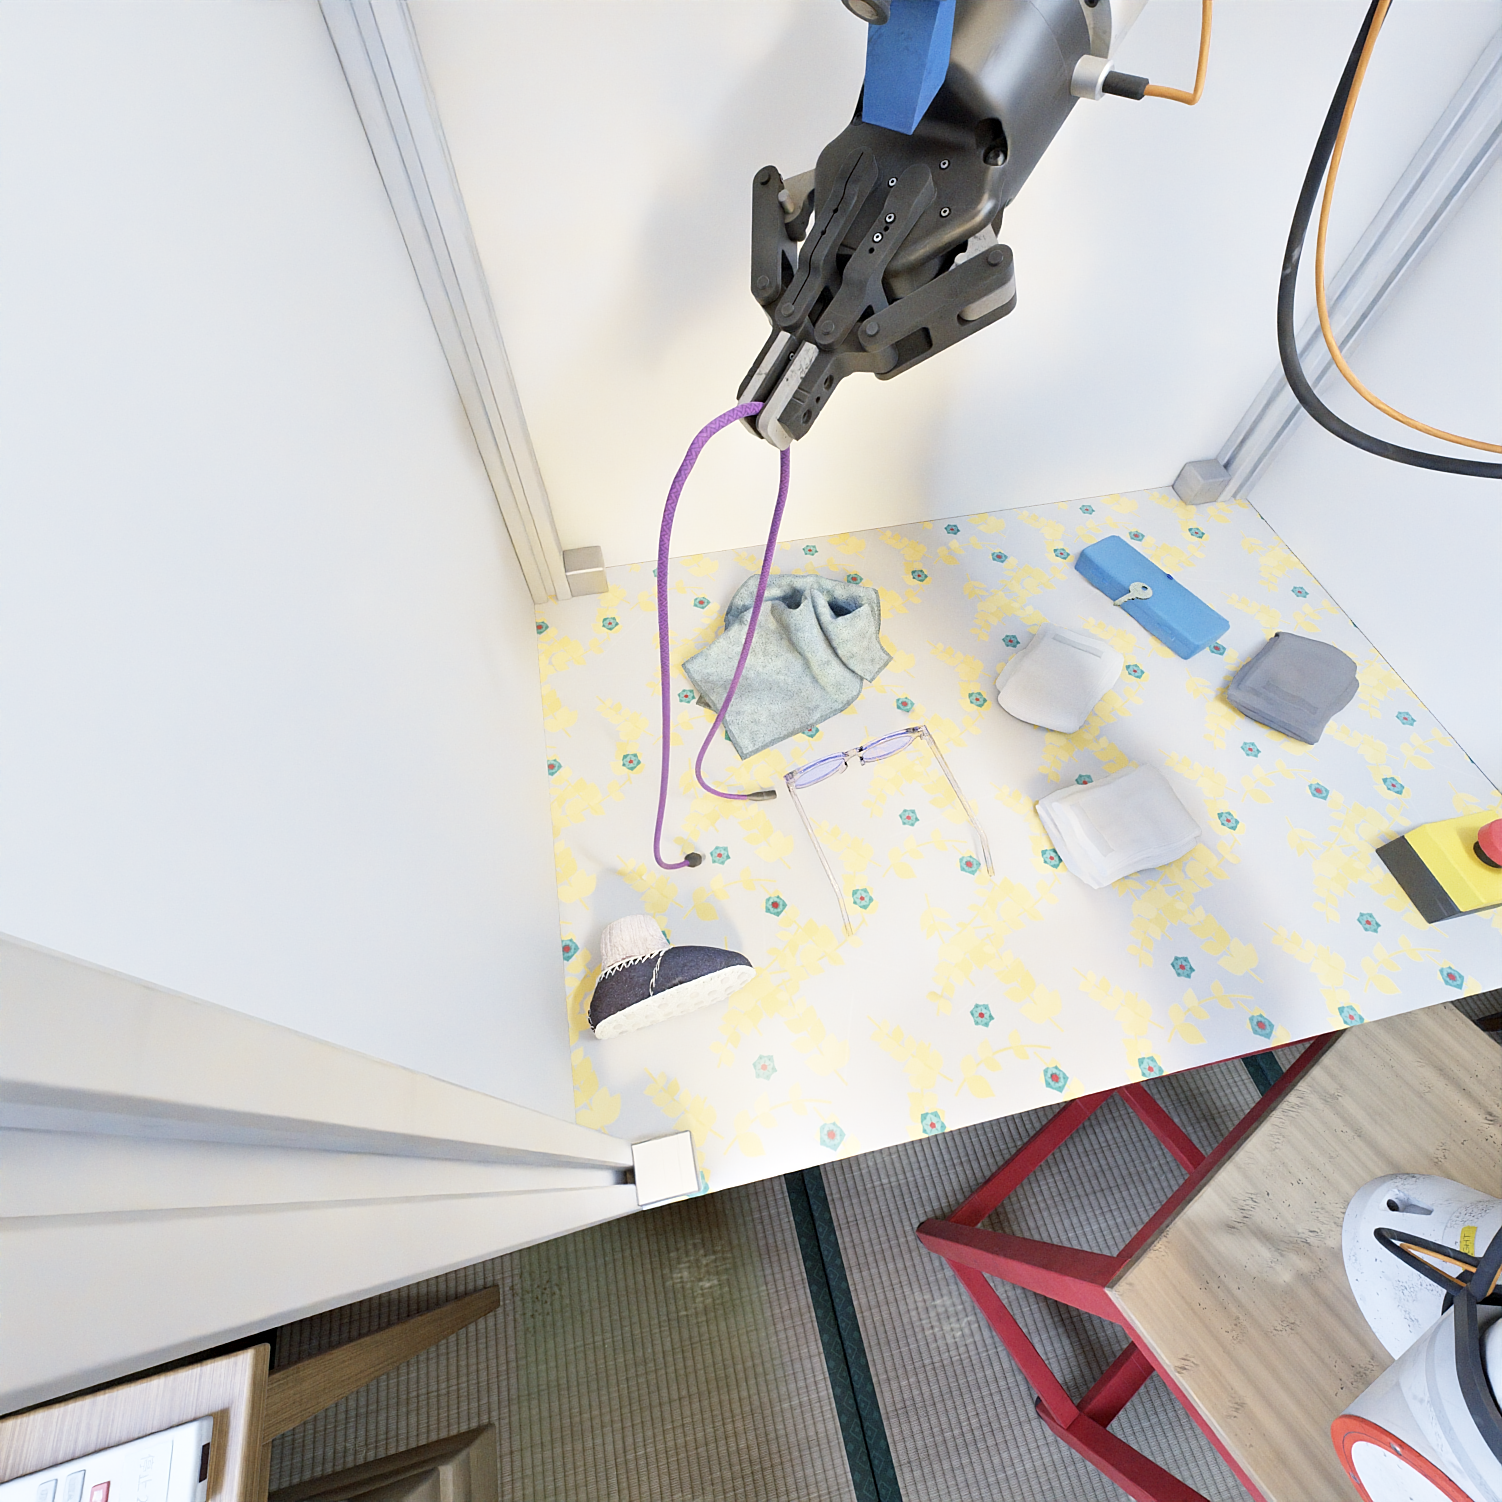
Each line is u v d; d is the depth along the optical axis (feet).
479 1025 1.086
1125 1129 4.136
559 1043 1.618
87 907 0.419
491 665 1.622
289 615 0.725
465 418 1.842
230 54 0.826
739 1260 3.782
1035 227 1.898
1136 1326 1.765
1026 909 1.928
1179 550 2.664
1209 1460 3.406
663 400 2.080
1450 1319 1.242
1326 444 2.468
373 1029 0.745
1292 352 1.078
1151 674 2.355
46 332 0.468
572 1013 1.770
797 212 0.986
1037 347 2.201
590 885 1.944
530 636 2.263
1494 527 2.035
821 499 2.522
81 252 0.515
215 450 0.644
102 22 0.590
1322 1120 1.993
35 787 0.399
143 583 0.518
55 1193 0.261
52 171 0.501
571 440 2.123
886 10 0.715
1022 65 0.814
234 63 0.832
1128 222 1.940
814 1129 1.645
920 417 2.323
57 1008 0.242
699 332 1.938
